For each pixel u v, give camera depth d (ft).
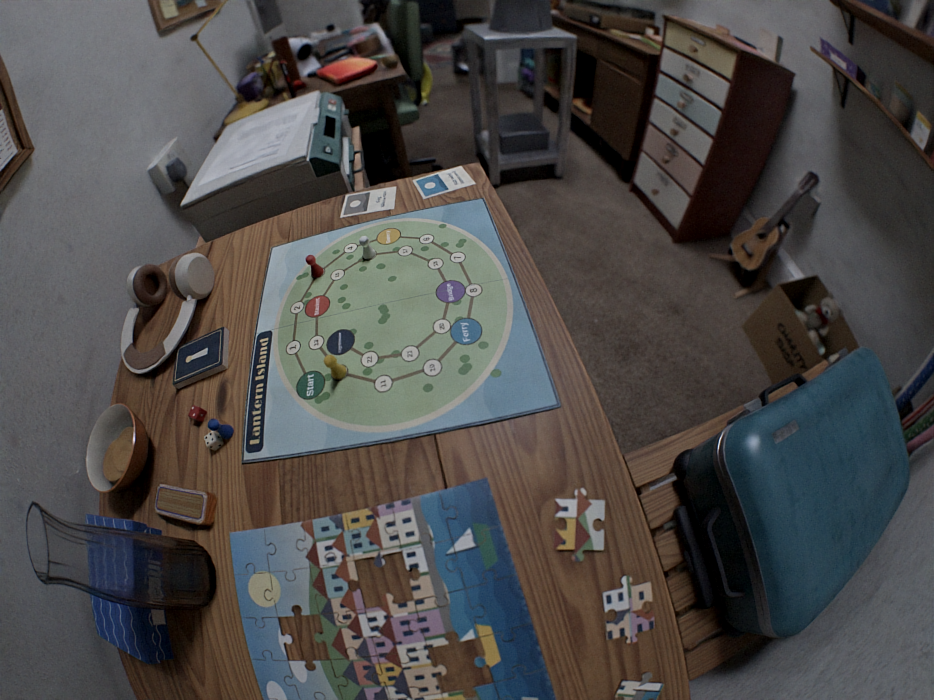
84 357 1.241
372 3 2.706
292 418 1.171
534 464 1.025
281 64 2.461
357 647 0.780
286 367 1.281
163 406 1.261
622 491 0.948
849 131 1.645
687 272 4.242
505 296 1.339
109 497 1.052
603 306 4.094
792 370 2.941
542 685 0.683
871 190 1.707
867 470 0.943
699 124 3.152
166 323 1.514
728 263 4.266
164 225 2.086
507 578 0.856
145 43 1.429
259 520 1.002
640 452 1.911
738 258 3.842
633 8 4.162
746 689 0.814
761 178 3.581
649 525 1.695
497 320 1.288
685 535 1.541
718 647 1.217
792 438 1.167
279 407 1.198
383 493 1.025
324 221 1.725
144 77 1.592
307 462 1.094
